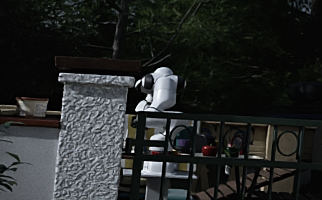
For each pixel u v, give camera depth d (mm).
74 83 2683
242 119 2839
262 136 5700
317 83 8271
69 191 2676
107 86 2684
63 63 2655
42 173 2686
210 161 2833
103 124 2683
